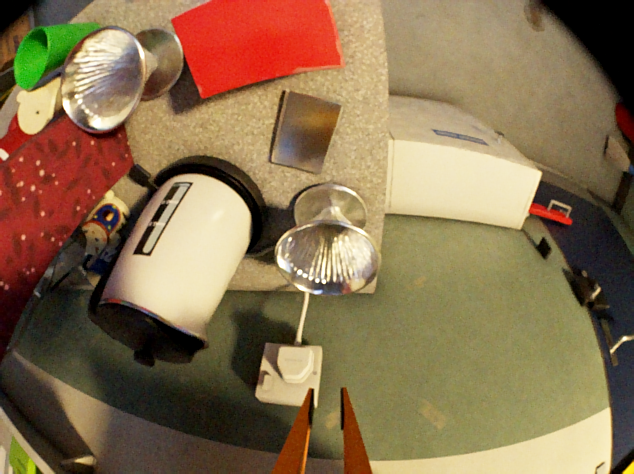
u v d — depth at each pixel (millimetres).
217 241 268
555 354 309
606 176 441
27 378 483
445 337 396
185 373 438
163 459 347
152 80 191
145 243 226
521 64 365
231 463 337
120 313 197
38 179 142
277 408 380
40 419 400
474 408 314
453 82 632
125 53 135
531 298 392
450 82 638
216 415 386
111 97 166
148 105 224
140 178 278
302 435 146
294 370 348
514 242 488
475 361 358
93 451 355
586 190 622
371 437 331
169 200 255
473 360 360
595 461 132
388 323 432
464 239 517
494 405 306
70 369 480
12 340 604
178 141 272
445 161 442
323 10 93
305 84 203
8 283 134
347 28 139
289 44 123
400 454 306
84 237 301
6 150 161
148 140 269
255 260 447
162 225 237
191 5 115
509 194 441
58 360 503
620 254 352
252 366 428
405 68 659
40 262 176
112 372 459
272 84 207
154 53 161
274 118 242
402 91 755
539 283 406
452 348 381
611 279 327
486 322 392
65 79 106
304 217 348
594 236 439
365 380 383
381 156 260
